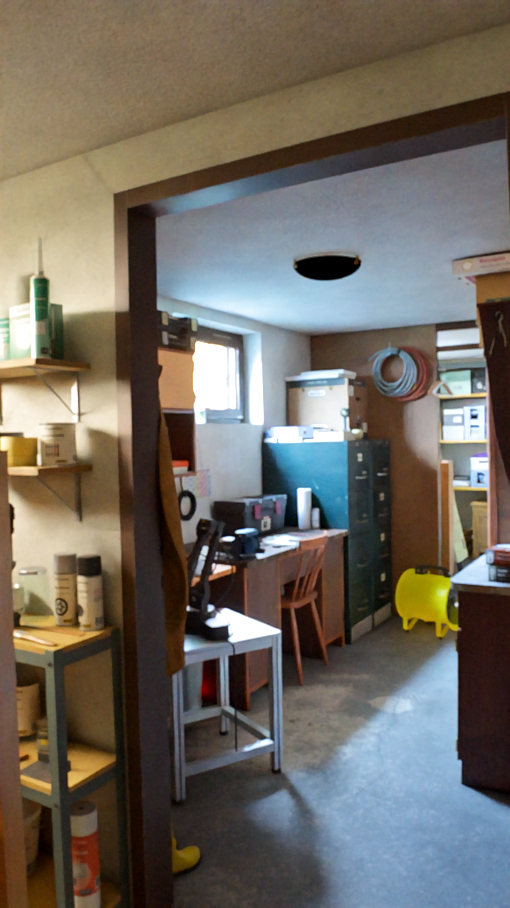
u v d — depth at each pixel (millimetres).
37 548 2012
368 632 4712
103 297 1851
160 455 1890
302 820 2382
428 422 4950
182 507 3961
